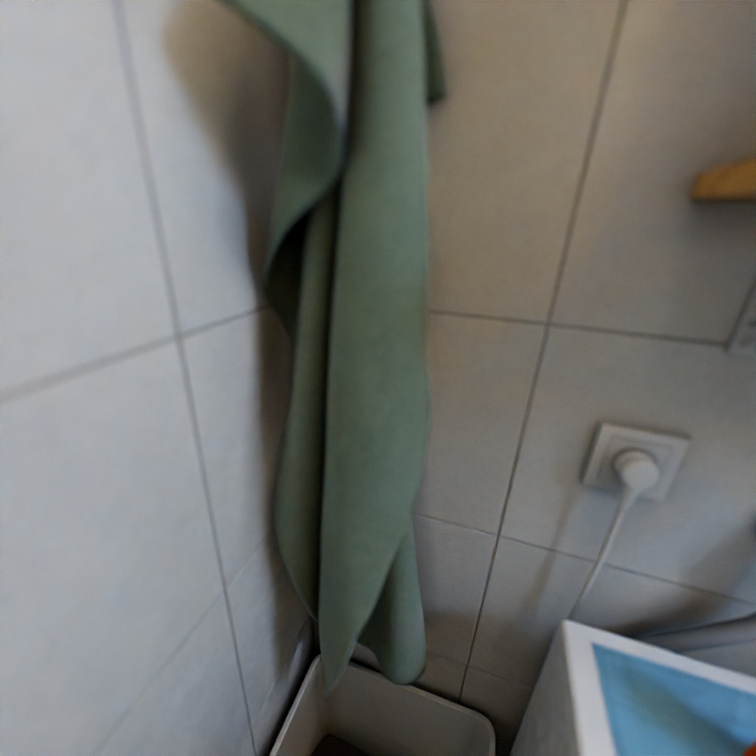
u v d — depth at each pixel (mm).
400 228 276
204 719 420
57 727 252
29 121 185
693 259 325
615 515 413
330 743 756
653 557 443
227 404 367
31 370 203
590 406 400
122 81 223
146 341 269
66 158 203
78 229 214
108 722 293
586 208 336
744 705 375
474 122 339
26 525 214
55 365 214
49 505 224
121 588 283
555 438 426
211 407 346
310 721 720
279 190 317
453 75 331
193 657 382
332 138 282
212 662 416
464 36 318
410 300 296
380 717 731
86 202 216
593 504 442
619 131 309
